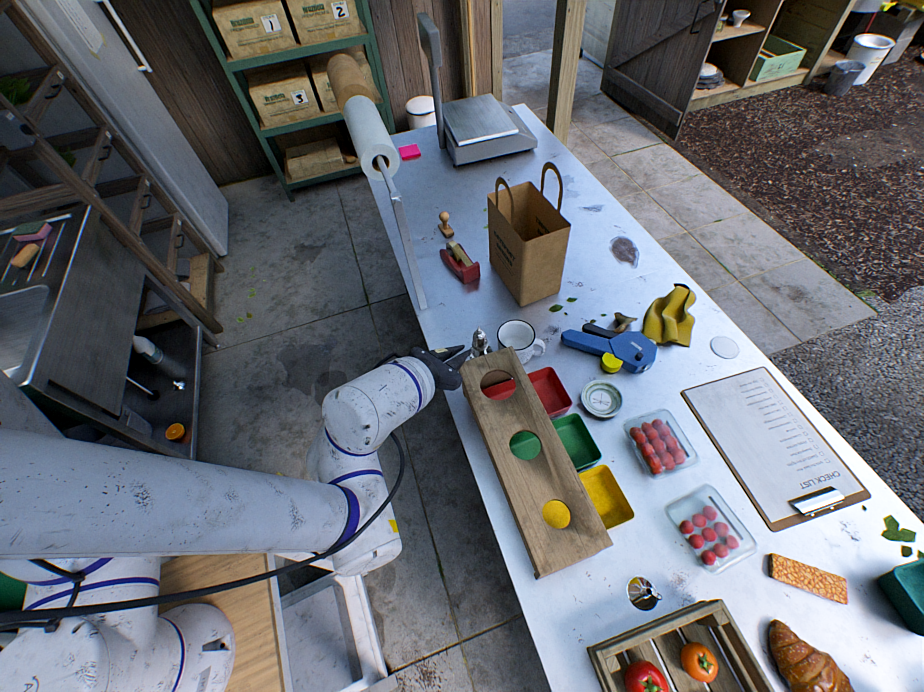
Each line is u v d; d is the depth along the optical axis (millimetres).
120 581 585
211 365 2137
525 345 1017
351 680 1151
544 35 4460
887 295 2125
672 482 810
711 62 3471
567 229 932
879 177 2695
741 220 2530
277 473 1774
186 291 2005
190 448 1653
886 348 1944
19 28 1474
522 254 942
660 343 1002
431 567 1528
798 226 2469
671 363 968
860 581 695
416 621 1432
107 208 1597
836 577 688
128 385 1853
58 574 484
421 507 1656
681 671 637
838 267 2260
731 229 2488
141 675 553
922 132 2967
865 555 716
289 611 1258
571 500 675
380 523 578
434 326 1077
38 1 1508
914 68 3541
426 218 1341
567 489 686
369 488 606
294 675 1165
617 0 3091
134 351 1967
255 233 2756
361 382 589
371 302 2323
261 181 3123
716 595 697
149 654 574
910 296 2113
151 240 2347
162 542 339
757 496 781
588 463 799
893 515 750
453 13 2758
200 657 663
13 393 387
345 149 3047
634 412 902
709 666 605
